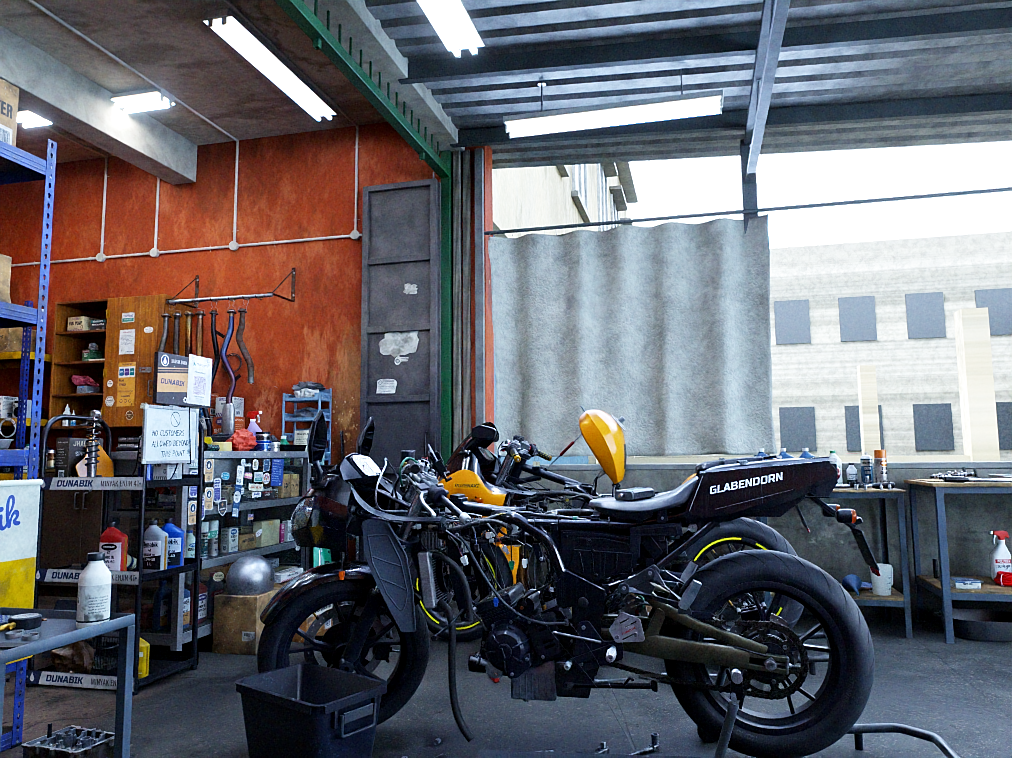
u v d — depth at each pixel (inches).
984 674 127.00
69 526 207.29
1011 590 147.72
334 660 100.24
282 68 181.29
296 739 84.61
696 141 203.13
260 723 88.67
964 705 111.63
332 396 210.04
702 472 90.29
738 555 92.26
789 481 89.18
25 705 115.86
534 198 310.08
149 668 130.72
